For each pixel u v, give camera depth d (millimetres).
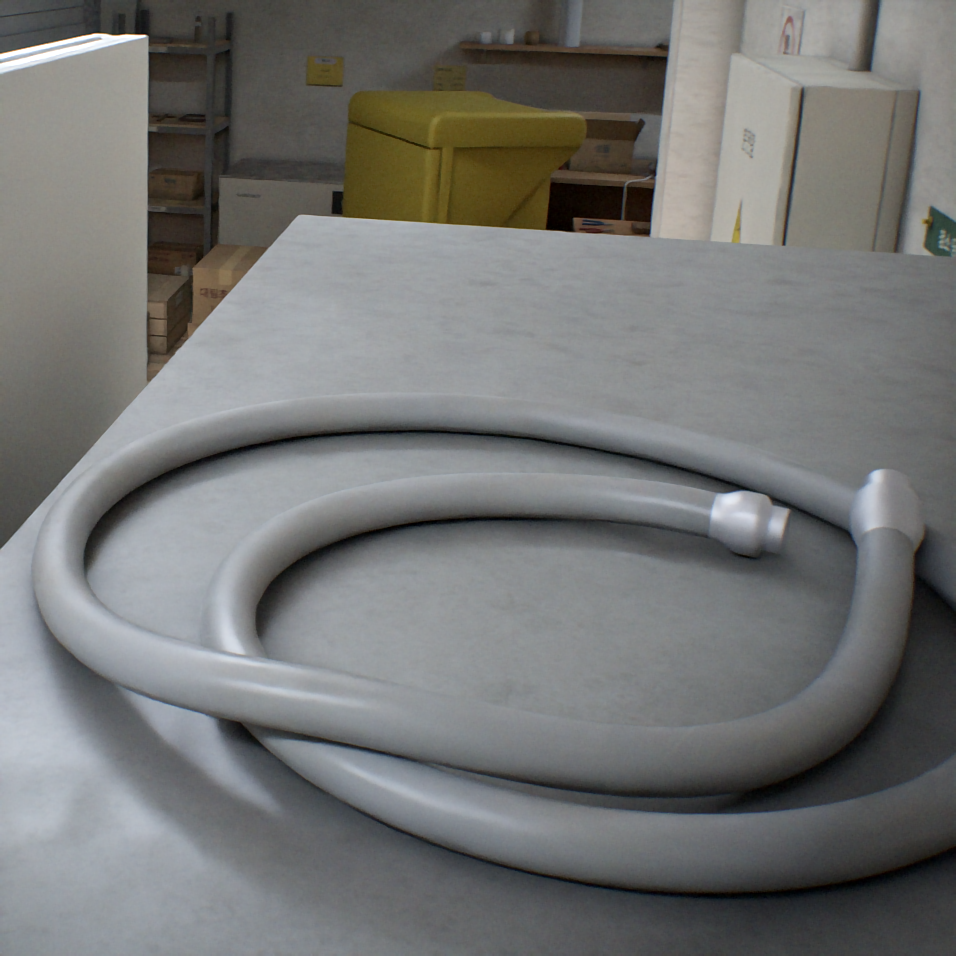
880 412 616
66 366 924
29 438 856
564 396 629
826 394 640
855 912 293
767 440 578
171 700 342
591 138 6543
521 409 567
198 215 7654
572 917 290
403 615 421
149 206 7213
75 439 958
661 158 2346
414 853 310
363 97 5707
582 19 6919
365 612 422
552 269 877
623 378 657
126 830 316
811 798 333
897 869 307
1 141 769
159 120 7187
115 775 337
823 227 1234
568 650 402
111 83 985
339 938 283
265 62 7346
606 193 7089
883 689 363
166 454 519
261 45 7327
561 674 388
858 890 300
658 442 542
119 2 7082
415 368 667
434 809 306
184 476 527
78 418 961
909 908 294
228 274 5153
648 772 312
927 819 302
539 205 5350
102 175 978
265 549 430
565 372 665
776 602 433
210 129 7027
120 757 344
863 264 910
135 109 1057
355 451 556
